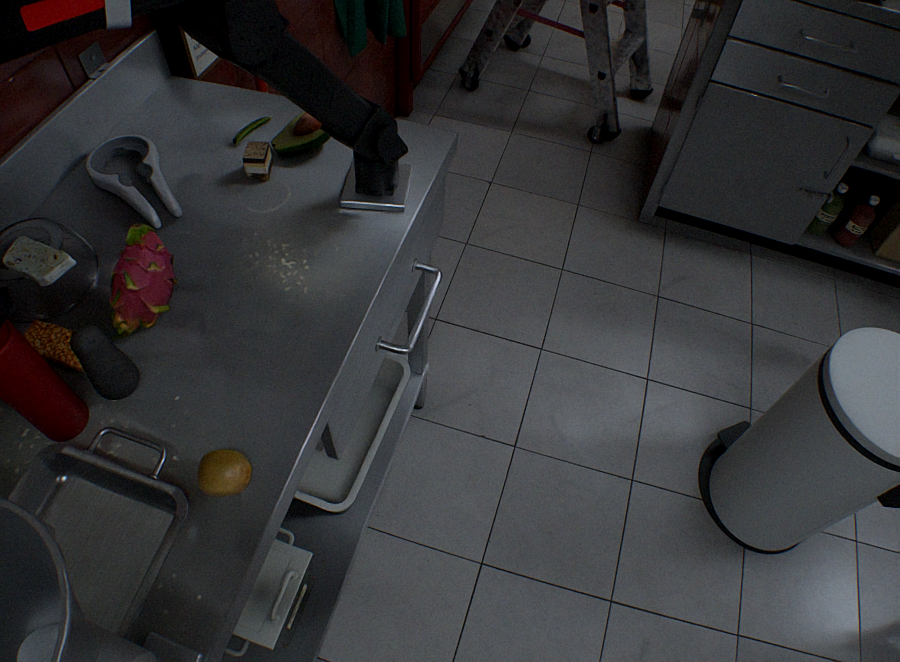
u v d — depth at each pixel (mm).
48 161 795
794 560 1427
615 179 2218
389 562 1392
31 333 661
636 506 1500
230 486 554
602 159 2282
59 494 567
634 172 2250
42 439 602
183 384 652
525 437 1599
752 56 1488
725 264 2003
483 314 1823
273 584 1001
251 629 956
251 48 484
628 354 1768
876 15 1298
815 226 1917
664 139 1946
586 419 1638
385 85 2142
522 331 1795
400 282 848
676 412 1663
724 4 1422
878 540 1461
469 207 2084
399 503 1478
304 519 1243
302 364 676
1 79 698
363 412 1393
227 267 751
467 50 2696
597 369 1733
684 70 1853
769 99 1565
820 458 1092
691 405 1678
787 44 1431
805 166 1687
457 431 1600
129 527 555
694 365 1757
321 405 648
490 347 1757
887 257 1900
